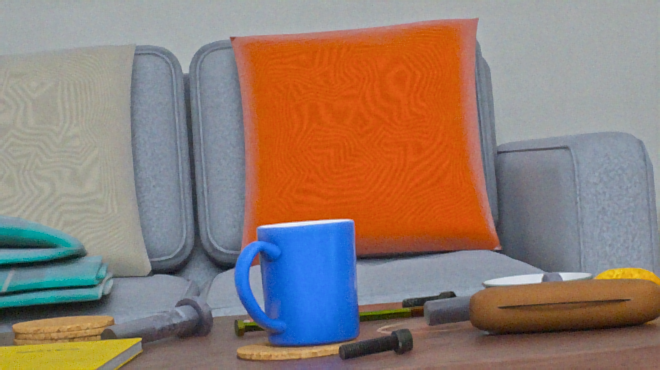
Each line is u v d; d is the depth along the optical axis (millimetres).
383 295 2171
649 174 2208
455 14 3049
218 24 3025
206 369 1262
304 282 1309
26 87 2569
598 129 3066
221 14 3025
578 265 2213
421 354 1253
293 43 2645
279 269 1315
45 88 2571
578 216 2204
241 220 2700
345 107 2577
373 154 2543
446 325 1455
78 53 2623
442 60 2603
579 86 3063
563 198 2233
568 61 3062
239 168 2715
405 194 2526
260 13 3029
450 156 2546
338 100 2583
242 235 2701
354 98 2582
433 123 2559
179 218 2718
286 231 1310
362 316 1532
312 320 1310
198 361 1320
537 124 3059
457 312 1431
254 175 2569
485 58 3053
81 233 2509
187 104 2819
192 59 2780
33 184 2518
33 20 3006
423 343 1327
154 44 3019
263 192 2545
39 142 2543
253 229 2541
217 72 2748
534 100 3059
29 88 2568
